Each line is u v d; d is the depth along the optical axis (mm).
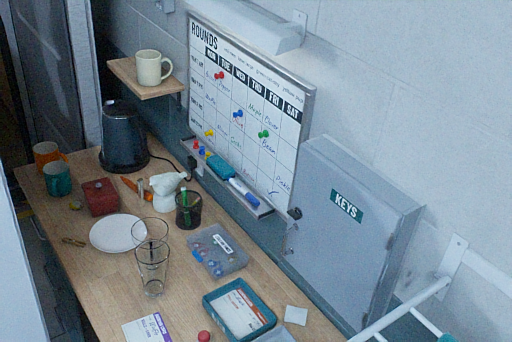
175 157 1824
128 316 1233
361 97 961
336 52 983
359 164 990
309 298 1339
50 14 1765
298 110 1112
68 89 1836
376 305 1029
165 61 1651
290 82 1099
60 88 1928
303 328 1250
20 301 1046
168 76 1617
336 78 1003
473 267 847
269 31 969
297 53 1080
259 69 1191
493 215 797
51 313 2231
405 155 912
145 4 1649
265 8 1126
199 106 1510
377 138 958
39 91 2302
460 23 747
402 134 903
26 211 2761
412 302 833
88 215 1521
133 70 1630
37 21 1943
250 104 1269
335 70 999
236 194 1348
